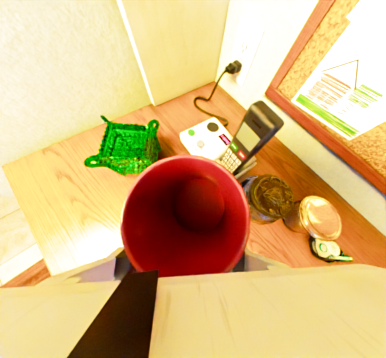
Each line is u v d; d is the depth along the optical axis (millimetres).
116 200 240
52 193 229
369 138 218
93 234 216
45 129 252
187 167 98
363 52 173
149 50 235
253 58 289
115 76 261
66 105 245
